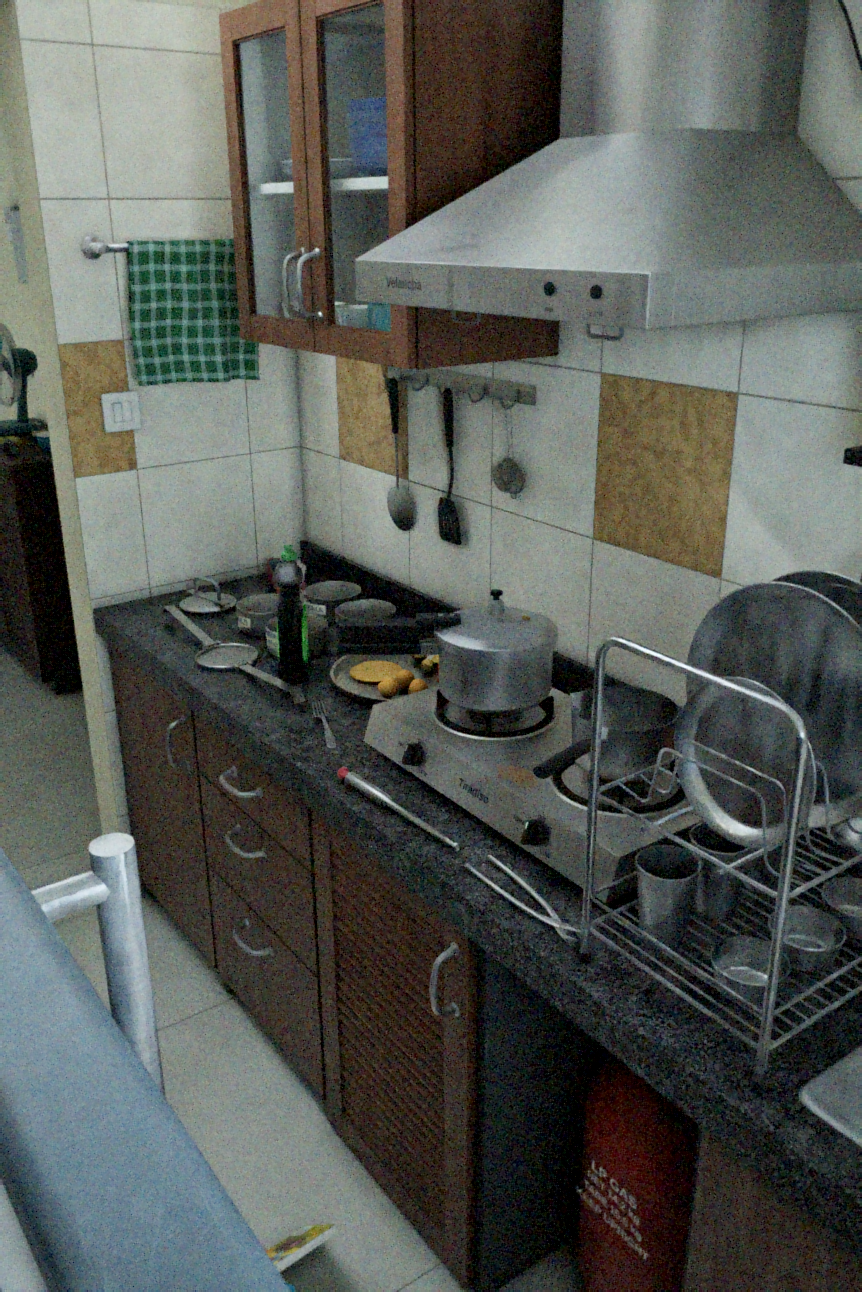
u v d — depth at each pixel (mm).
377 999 1873
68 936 2771
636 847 1465
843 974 1272
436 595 2478
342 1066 2069
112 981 546
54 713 4023
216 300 2513
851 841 1427
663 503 1851
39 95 2256
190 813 2452
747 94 1428
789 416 1610
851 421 1529
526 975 1425
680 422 1783
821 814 1230
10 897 437
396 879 1716
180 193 2481
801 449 1606
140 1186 306
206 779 2321
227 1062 2352
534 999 1675
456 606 2422
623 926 1442
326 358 2647
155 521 2674
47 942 411
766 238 1316
